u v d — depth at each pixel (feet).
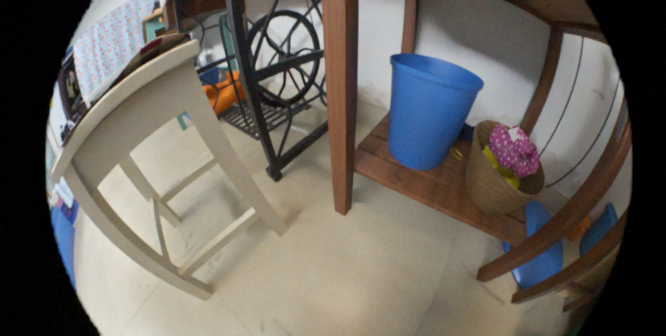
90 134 0.178
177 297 0.827
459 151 1.357
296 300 1.025
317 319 0.926
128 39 1.959
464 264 1.117
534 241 0.543
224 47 1.068
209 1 1.515
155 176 1.882
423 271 1.142
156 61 0.335
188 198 1.640
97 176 0.239
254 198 1.043
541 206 1.220
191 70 0.497
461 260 1.149
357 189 1.761
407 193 1.093
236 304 0.939
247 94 1.169
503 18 0.766
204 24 3.267
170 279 0.622
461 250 1.214
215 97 2.688
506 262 0.729
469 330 0.688
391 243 1.345
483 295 0.871
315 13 1.834
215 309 0.864
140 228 1.218
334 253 1.305
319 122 2.658
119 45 1.710
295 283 1.122
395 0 1.285
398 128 1.110
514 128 0.804
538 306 0.510
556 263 0.649
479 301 0.845
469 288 0.955
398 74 0.898
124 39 1.793
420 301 0.971
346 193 1.318
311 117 2.774
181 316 0.707
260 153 2.184
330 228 1.467
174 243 1.212
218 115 2.655
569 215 0.314
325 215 1.559
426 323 0.833
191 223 1.413
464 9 0.967
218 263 1.166
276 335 0.808
